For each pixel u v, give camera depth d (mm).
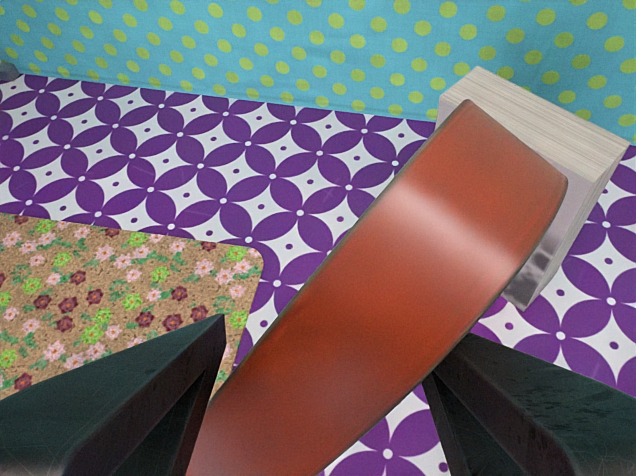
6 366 489
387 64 582
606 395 85
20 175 629
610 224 535
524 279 455
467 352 108
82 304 521
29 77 734
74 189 611
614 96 547
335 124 642
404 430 436
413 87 599
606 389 87
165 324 502
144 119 670
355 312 112
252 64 628
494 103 385
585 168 346
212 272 532
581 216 394
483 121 125
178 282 528
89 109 688
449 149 115
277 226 562
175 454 110
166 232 567
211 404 135
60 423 77
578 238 528
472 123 122
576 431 74
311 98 649
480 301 108
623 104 553
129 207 590
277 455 132
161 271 536
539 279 440
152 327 502
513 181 116
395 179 111
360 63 590
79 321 511
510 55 538
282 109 663
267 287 521
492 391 91
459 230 109
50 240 568
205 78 664
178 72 667
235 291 517
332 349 115
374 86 611
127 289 527
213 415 136
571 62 528
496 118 376
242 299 512
